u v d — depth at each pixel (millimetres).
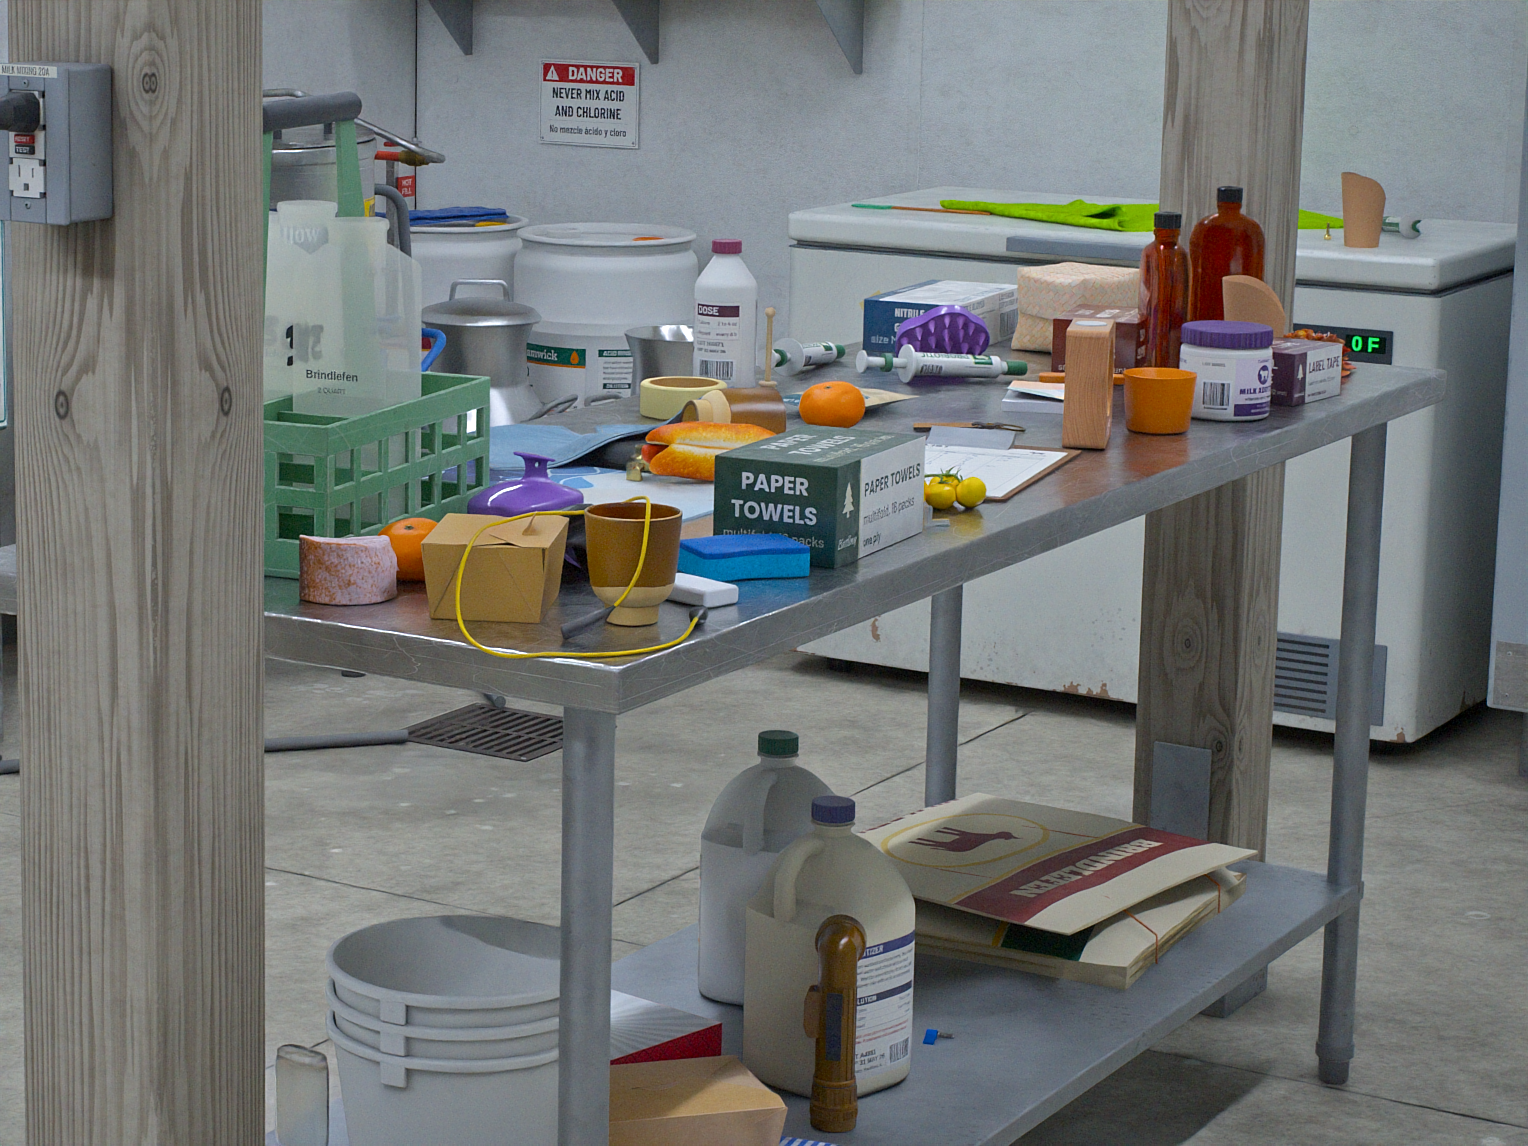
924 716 6290
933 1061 3732
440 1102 3162
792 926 3594
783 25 7216
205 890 2760
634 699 2729
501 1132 3177
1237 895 4315
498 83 7622
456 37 7584
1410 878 5323
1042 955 4019
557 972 3333
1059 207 6430
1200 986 3986
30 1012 2802
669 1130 3377
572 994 2836
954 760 4678
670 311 7130
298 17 7356
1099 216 6318
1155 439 3776
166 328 2642
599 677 2717
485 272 7320
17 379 2710
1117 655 6209
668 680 2770
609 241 7065
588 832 2808
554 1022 3168
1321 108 6611
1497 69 6417
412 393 3303
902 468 3197
